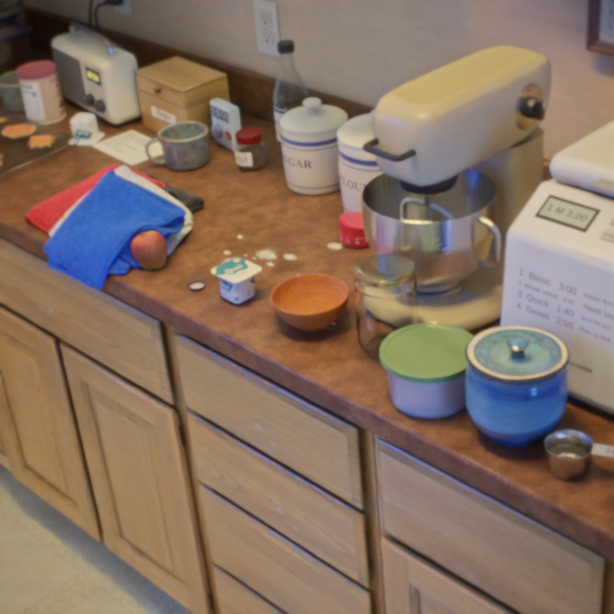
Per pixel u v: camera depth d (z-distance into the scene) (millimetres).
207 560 2319
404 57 2203
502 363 1515
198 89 2427
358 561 1872
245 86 2547
